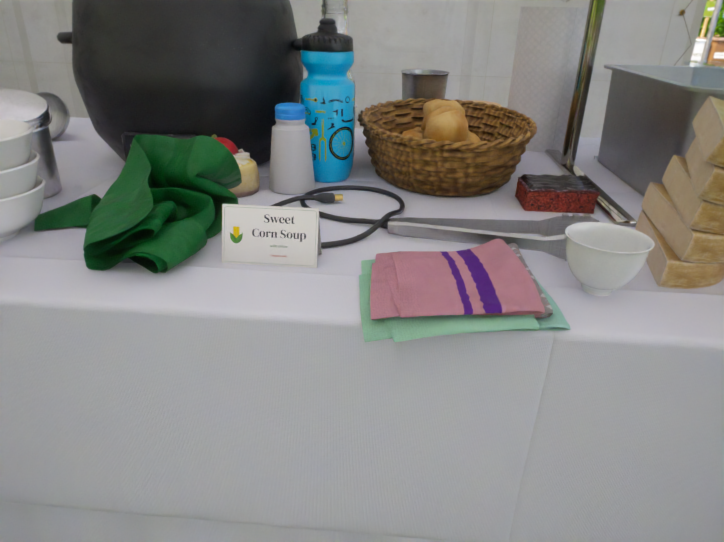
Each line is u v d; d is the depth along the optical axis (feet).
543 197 2.179
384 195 2.353
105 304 1.454
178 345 1.480
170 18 2.167
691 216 1.538
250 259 1.685
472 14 6.393
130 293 1.501
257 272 1.639
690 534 1.623
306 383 1.499
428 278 1.502
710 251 1.542
